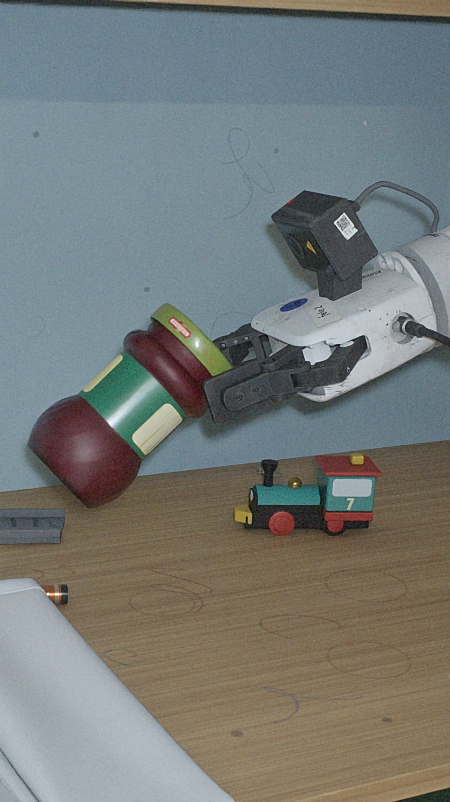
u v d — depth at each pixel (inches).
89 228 51.65
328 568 47.59
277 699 38.78
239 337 41.14
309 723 37.64
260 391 38.34
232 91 52.88
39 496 52.38
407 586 46.56
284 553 48.60
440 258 40.33
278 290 56.04
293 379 38.20
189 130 52.48
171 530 49.98
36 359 52.02
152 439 38.41
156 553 47.94
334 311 39.34
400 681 40.21
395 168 57.10
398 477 56.74
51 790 30.91
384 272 41.00
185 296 54.20
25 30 48.68
